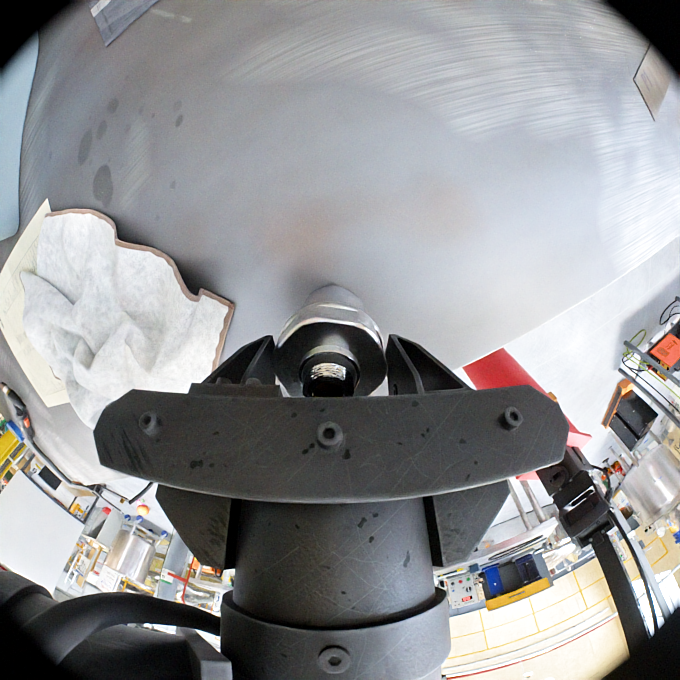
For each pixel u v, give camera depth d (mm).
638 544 1072
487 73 87
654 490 902
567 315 1064
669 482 789
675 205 94
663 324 1044
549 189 121
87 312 139
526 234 139
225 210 136
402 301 165
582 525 215
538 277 153
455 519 56
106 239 135
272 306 167
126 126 99
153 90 89
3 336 179
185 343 166
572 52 58
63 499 3748
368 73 96
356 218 140
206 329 172
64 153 96
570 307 163
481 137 111
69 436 276
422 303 166
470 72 89
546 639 2982
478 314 169
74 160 102
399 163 124
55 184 107
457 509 58
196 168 122
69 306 143
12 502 915
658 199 99
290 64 92
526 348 1165
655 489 896
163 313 165
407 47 84
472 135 111
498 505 57
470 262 151
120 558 1929
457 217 138
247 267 154
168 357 154
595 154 100
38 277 133
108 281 150
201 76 90
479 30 69
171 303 145
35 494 1247
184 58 81
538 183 120
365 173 127
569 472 303
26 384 224
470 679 3100
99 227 130
